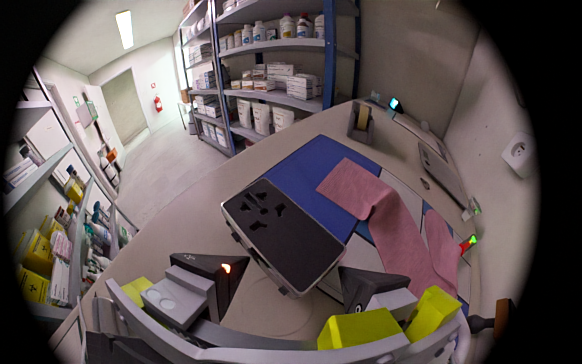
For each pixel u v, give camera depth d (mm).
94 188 879
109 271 109
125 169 1943
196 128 1959
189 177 1576
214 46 694
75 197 297
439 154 287
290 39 423
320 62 757
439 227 129
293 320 105
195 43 905
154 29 717
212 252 153
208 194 204
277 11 422
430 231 131
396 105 491
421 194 183
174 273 50
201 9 433
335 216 171
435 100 319
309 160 233
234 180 218
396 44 278
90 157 810
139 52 1091
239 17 480
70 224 224
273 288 128
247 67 1205
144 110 2226
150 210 1305
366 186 194
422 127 419
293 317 107
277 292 125
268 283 132
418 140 331
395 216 158
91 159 835
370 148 265
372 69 539
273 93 784
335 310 107
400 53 306
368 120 256
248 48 586
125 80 1737
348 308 62
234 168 234
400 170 224
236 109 1571
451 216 138
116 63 820
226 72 1087
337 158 236
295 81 639
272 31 526
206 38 851
